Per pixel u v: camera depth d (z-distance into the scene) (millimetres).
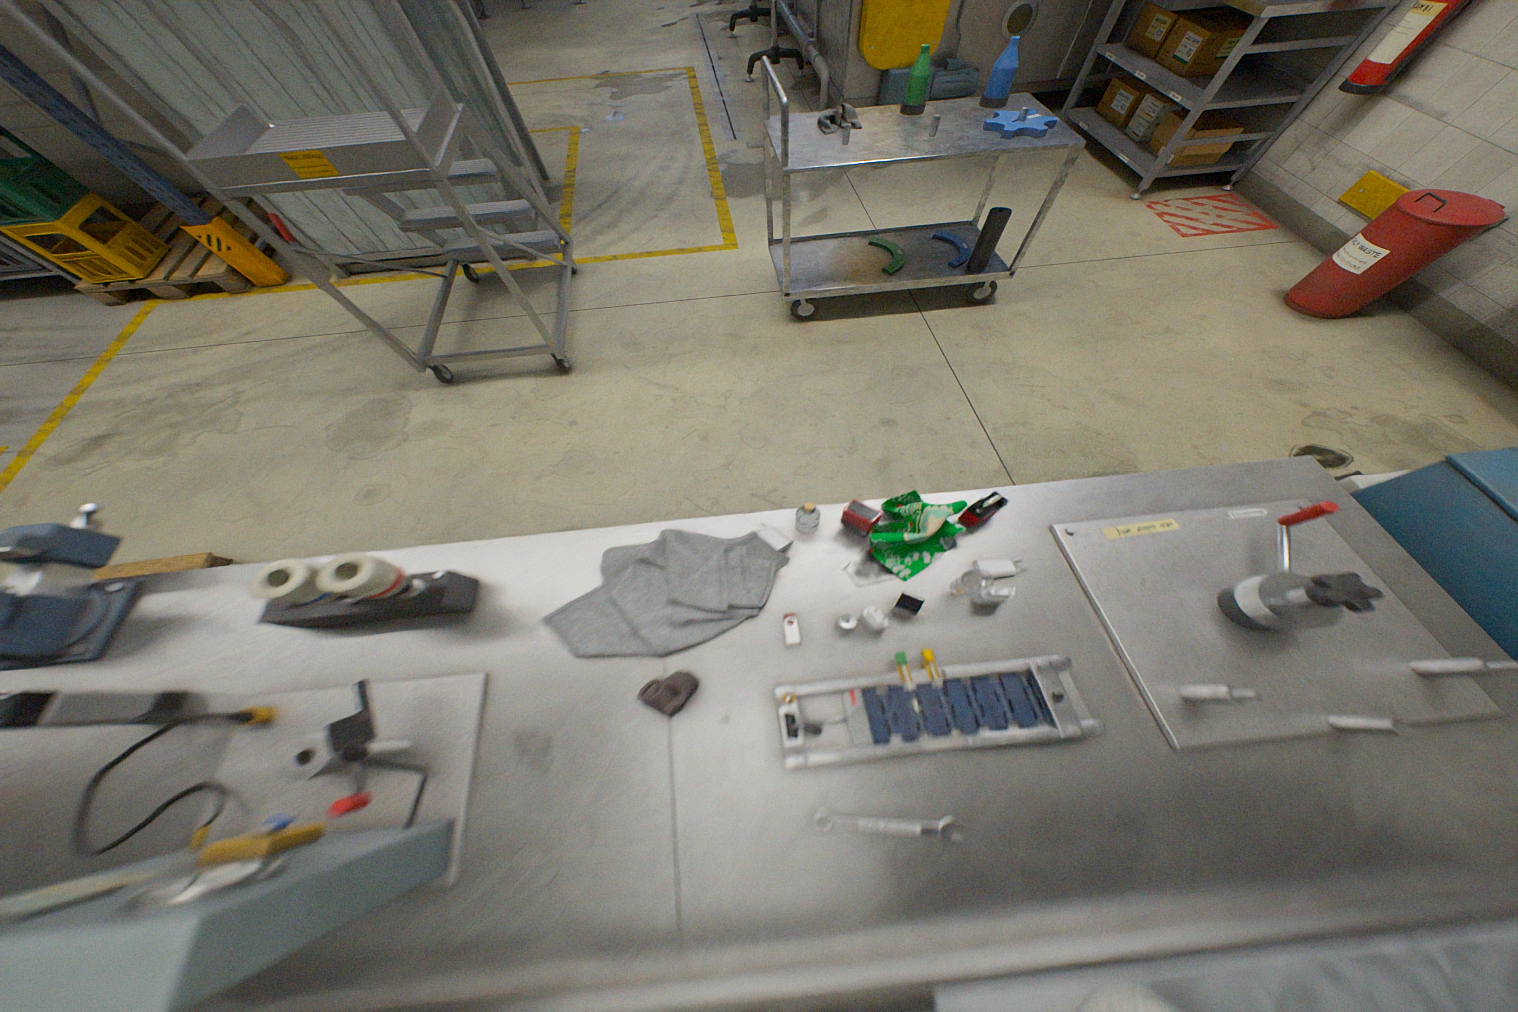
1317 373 2088
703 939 536
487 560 802
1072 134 1726
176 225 2948
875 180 3145
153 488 2029
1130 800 587
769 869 567
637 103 3997
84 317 2712
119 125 2780
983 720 613
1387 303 2305
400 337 2494
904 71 3055
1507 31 1853
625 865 575
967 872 557
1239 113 2795
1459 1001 315
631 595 746
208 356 2480
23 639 689
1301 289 2254
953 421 2034
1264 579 643
